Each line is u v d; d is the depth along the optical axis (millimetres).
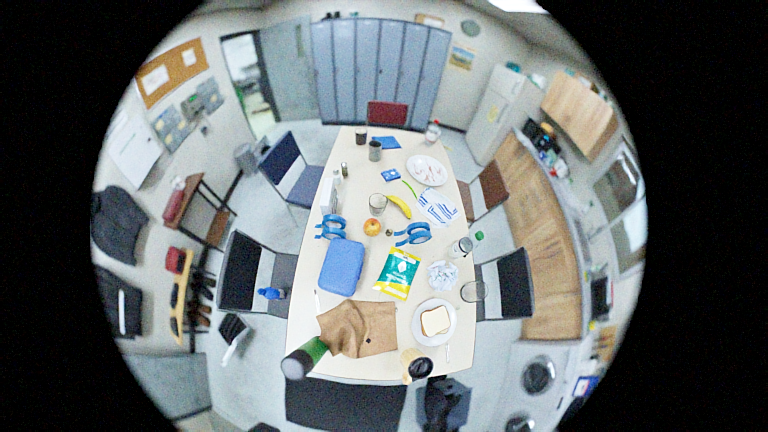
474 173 2005
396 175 828
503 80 986
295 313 526
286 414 619
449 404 561
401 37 975
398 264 592
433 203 735
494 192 882
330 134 2240
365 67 1437
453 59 1296
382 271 603
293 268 866
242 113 1431
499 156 1684
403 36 957
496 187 866
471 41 881
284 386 799
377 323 526
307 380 863
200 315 894
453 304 560
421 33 868
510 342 966
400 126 2297
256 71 3728
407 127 2295
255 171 1797
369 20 776
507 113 1173
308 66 1525
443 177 851
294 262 883
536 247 1067
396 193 796
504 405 479
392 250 641
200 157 1002
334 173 736
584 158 472
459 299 568
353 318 495
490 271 1353
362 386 872
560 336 430
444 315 510
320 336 449
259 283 1227
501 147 1606
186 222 954
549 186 881
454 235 703
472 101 1879
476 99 1815
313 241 665
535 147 1069
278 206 1607
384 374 432
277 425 508
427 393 662
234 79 3647
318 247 654
